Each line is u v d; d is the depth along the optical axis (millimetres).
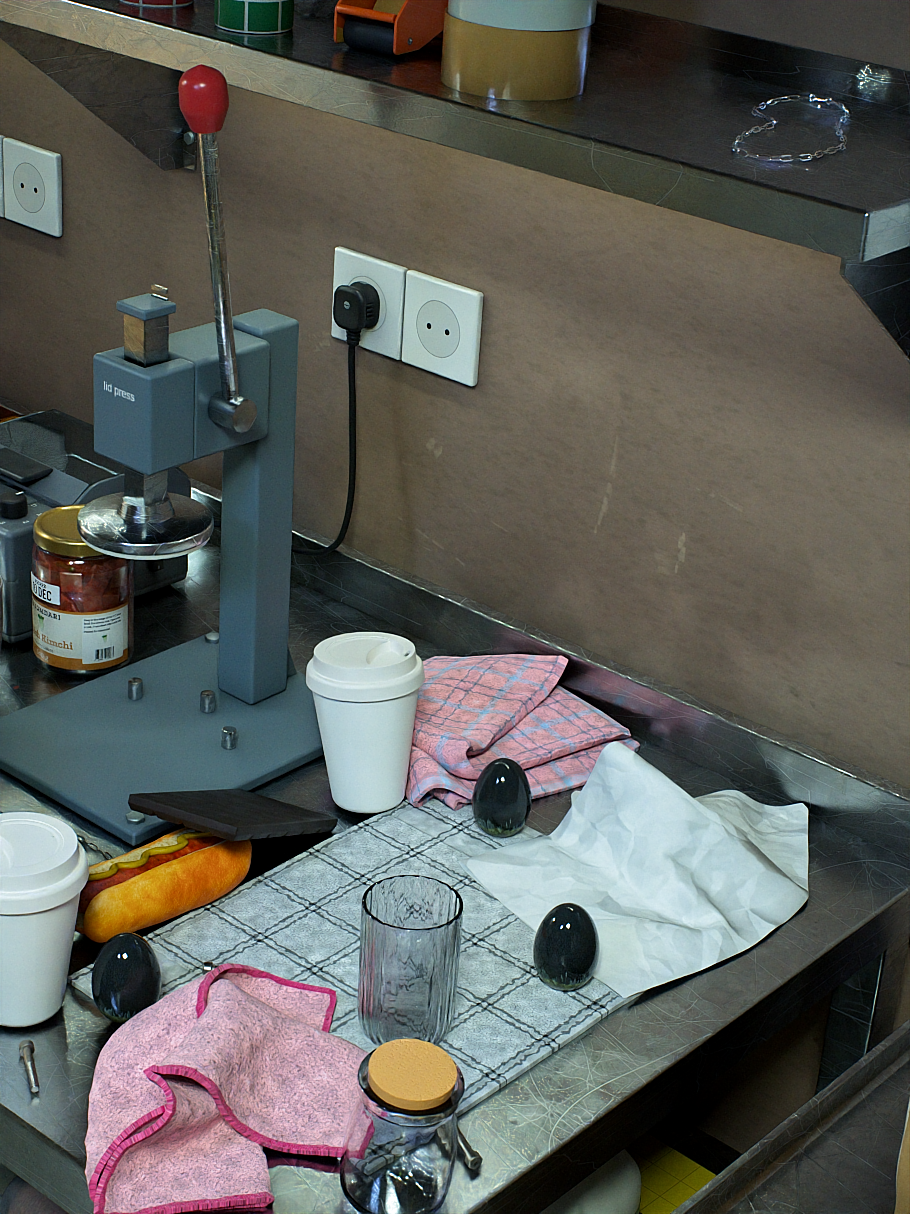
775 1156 1434
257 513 1778
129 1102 1384
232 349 1646
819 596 1753
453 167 1874
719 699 1852
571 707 1867
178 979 1516
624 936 1578
